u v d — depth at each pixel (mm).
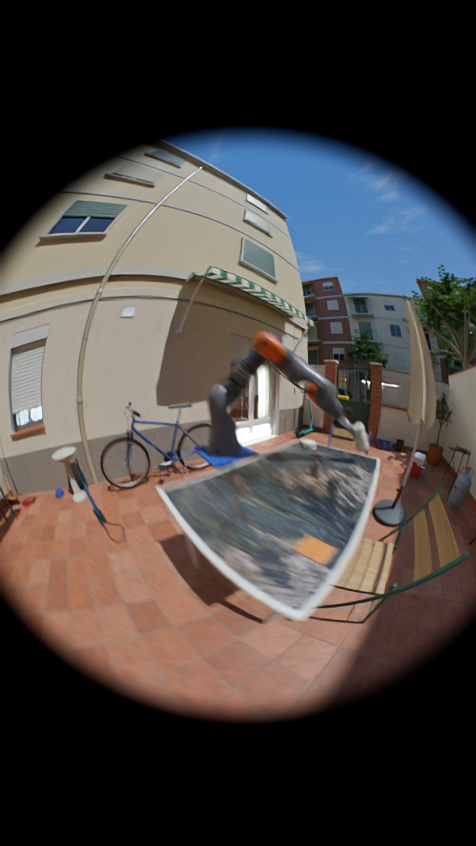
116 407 1582
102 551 531
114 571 421
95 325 1024
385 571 248
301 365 760
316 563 270
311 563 274
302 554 309
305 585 206
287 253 3104
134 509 1206
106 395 1447
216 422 995
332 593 448
